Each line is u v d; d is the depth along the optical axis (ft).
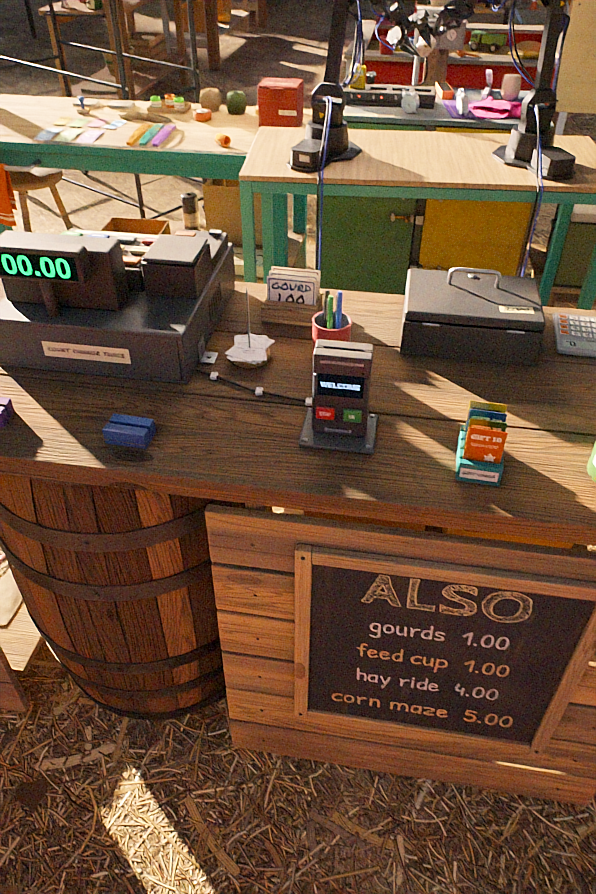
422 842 4.903
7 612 5.979
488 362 4.178
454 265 8.852
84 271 3.675
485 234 8.527
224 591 4.043
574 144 7.175
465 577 3.524
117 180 15.039
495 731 4.489
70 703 5.704
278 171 6.527
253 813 5.049
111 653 4.699
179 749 5.411
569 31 8.269
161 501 3.970
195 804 5.096
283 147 7.075
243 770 5.288
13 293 3.991
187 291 4.050
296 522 3.567
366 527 3.539
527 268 11.833
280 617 4.118
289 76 22.351
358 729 4.827
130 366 3.965
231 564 3.918
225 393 3.928
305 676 4.386
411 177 6.413
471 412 3.326
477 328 4.044
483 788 5.083
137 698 5.159
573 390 3.959
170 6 33.041
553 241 8.080
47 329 3.892
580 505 3.251
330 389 3.400
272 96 8.843
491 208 8.311
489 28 19.509
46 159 8.918
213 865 4.787
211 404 3.848
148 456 3.511
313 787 5.192
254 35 27.595
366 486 3.346
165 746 5.429
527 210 8.256
